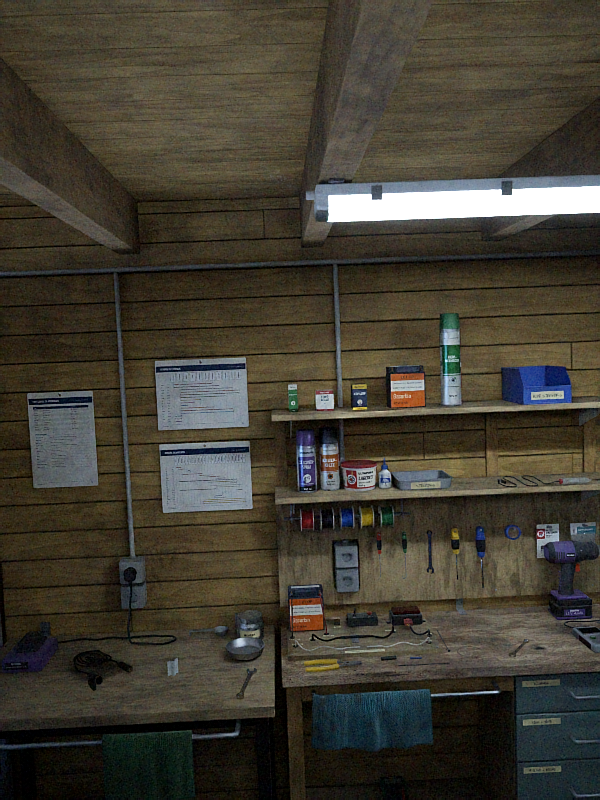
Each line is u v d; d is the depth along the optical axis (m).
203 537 2.389
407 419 2.378
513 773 2.071
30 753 2.380
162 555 2.391
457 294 2.351
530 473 2.403
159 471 2.378
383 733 1.950
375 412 2.141
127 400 2.348
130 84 1.300
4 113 1.164
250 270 2.327
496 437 2.378
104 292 2.319
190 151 1.750
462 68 1.287
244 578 2.405
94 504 2.372
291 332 2.345
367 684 2.020
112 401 2.347
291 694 2.014
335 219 1.422
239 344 2.343
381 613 2.426
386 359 2.361
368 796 2.378
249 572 2.403
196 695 1.934
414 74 1.306
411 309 2.351
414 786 2.421
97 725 1.851
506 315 2.362
